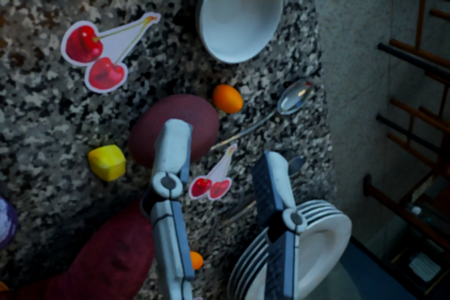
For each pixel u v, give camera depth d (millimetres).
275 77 406
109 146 330
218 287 582
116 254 325
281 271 146
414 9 2220
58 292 324
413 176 3750
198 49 331
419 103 2938
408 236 4716
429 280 4284
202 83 354
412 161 3513
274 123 446
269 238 170
